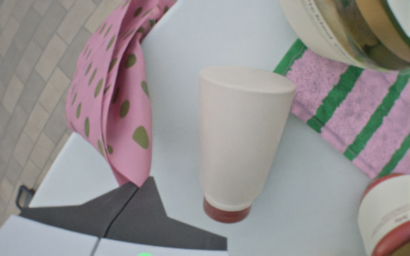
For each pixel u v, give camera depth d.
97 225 0.079
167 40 0.197
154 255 0.067
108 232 0.077
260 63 0.196
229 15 0.188
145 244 0.073
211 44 0.195
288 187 0.223
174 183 0.232
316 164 0.215
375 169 0.207
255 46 0.193
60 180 0.246
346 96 0.192
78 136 0.228
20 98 1.041
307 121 0.201
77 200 0.251
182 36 0.196
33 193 1.159
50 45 0.957
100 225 0.079
